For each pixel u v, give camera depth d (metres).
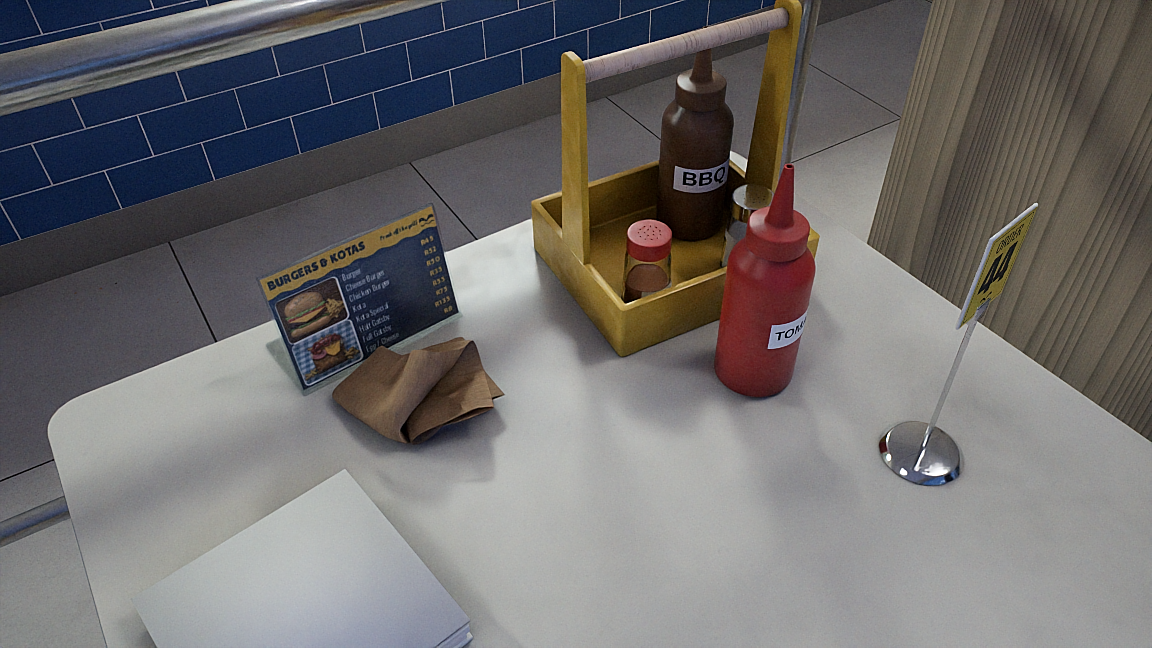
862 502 0.647
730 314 0.678
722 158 0.801
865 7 2.889
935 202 1.298
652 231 0.736
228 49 0.740
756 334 0.671
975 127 1.192
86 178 1.890
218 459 0.683
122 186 1.940
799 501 0.648
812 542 0.624
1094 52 1.020
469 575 0.609
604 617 0.585
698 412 0.710
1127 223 1.062
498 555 0.620
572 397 0.723
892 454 0.671
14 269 1.928
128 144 1.895
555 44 2.323
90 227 1.960
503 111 2.364
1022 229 0.545
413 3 0.803
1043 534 0.627
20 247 1.907
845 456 0.677
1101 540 0.623
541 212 0.812
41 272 1.962
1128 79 0.999
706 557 0.616
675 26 2.504
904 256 1.391
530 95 2.381
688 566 0.611
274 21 0.746
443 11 2.099
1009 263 0.565
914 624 0.580
